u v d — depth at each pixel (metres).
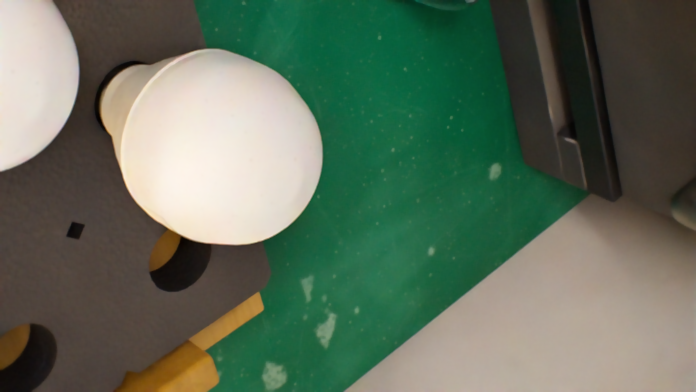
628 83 0.690
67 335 0.598
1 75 0.433
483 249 0.788
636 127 0.703
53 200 0.574
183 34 0.587
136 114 0.523
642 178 0.721
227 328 0.681
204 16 0.630
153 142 0.513
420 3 0.704
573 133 0.746
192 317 0.636
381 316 0.756
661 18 0.648
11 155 0.449
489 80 0.750
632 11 0.660
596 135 0.723
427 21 0.711
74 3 0.552
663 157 0.700
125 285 0.609
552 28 0.723
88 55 0.563
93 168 0.581
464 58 0.734
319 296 0.724
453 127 0.745
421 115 0.728
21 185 0.563
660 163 0.704
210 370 0.641
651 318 0.789
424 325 0.779
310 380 0.739
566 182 0.813
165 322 0.628
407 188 0.738
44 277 0.583
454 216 0.766
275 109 0.511
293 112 0.516
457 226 0.770
